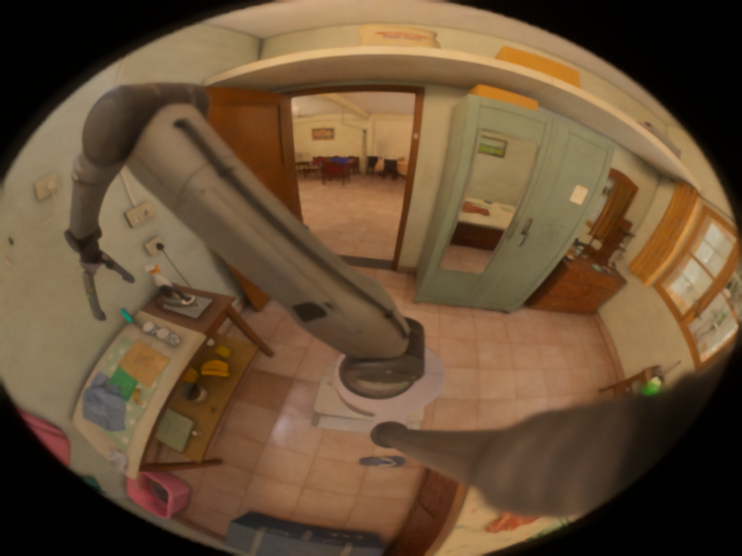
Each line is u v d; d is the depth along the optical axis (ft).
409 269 7.380
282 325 5.570
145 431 1.133
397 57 1.357
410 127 18.201
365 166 22.512
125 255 2.298
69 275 1.332
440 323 5.732
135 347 2.059
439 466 0.279
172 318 2.632
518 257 4.238
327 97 8.263
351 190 16.540
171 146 0.334
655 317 2.703
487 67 1.141
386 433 1.019
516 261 4.338
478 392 3.997
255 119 2.956
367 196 15.078
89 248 0.907
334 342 0.948
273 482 2.120
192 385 2.941
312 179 20.847
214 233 0.564
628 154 1.936
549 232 3.529
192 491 1.276
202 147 0.393
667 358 1.705
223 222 0.528
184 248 3.565
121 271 1.581
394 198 14.869
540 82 1.024
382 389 1.343
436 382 1.651
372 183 19.066
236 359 3.806
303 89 2.985
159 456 1.876
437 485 1.719
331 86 2.901
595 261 4.660
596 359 4.182
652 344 2.518
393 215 11.936
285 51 1.740
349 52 1.251
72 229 0.629
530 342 5.051
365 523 1.240
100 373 1.518
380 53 1.240
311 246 0.697
